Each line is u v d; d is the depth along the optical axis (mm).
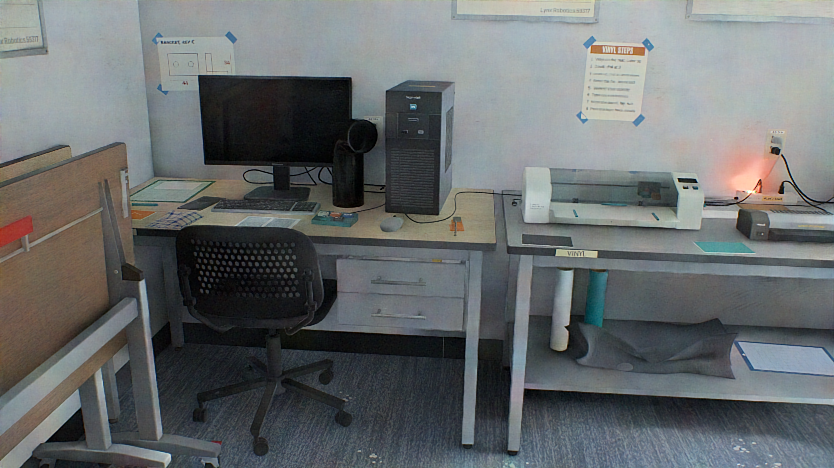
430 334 2893
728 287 2718
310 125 2442
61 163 1686
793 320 2735
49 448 2049
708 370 2306
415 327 2202
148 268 2779
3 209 1472
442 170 2306
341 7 2532
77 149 2243
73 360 1637
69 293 1749
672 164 2595
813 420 2492
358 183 2372
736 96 2501
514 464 2230
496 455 2274
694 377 2304
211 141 2472
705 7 2415
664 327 2563
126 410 2488
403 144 2229
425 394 2636
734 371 2346
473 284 2125
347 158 2330
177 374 2746
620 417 2502
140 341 1980
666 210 2235
